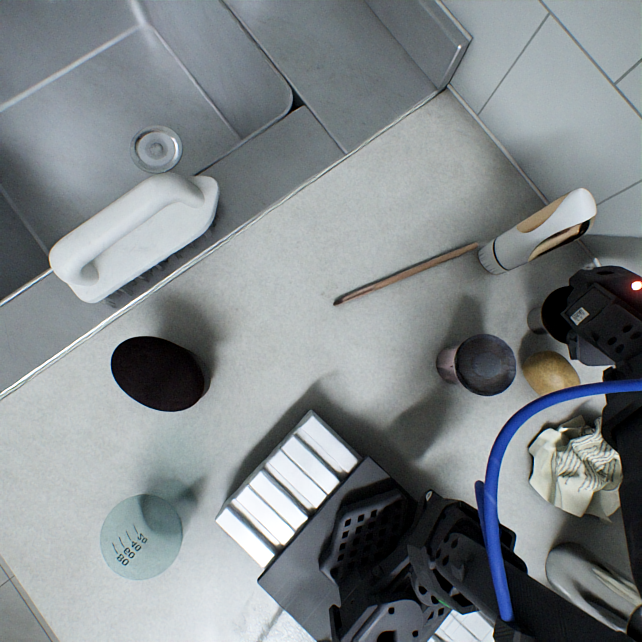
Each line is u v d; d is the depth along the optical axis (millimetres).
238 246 398
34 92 684
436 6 378
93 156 677
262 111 530
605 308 233
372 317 398
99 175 673
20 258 566
